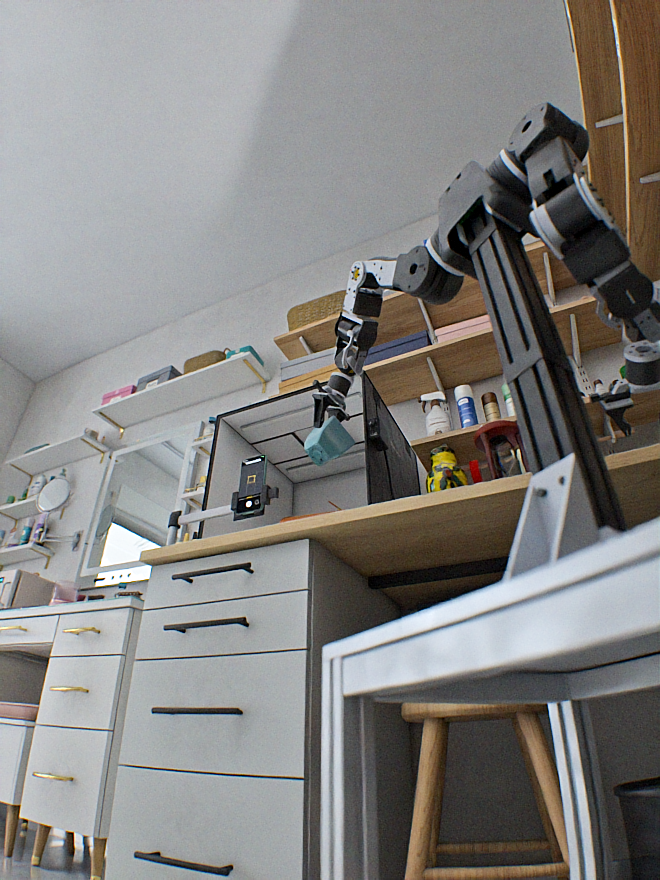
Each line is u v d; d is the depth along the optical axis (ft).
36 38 5.620
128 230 8.269
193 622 3.135
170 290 9.396
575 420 1.817
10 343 10.529
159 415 8.498
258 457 3.853
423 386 5.984
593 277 2.066
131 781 2.874
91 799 3.660
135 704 3.162
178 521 3.961
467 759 3.982
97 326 10.164
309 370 6.358
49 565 7.826
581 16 3.523
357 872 1.319
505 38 5.774
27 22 5.416
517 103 6.485
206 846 2.476
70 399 10.394
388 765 3.510
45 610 5.017
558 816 2.158
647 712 3.569
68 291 9.359
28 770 4.075
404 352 5.722
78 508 8.247
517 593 1.067
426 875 2.150
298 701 2.709
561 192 1.947
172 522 3.945
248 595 3.222
